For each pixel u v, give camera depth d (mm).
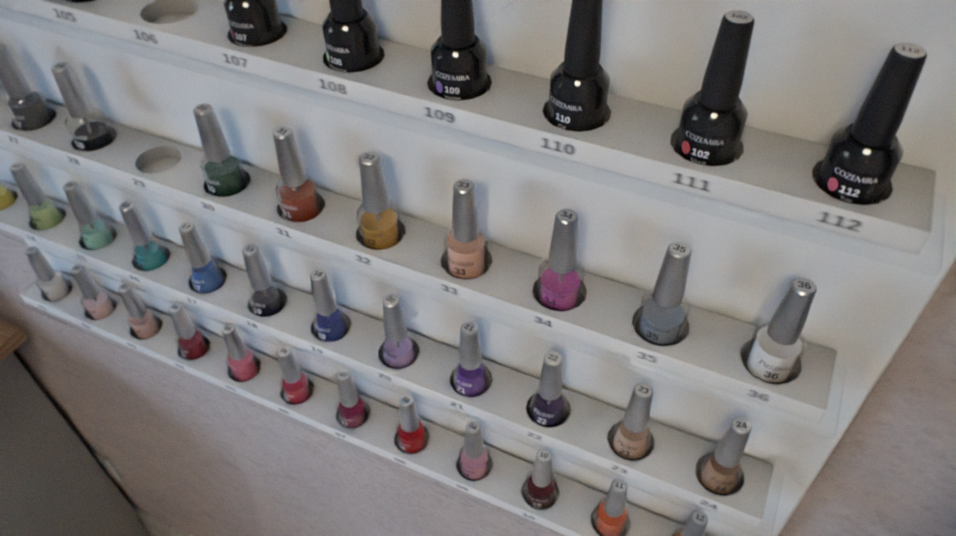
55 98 648
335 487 1036
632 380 566
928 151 351
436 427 741
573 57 357
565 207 476
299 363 794
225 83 537
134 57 562
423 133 486
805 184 345
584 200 465
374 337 643
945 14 310
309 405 761
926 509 540
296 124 534
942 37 316
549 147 381
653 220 452
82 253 718
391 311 582
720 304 475
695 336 462
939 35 316
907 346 448
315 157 550
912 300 411
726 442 512
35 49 611
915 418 485
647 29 371
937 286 399
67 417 1403
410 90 403
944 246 381
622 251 480
